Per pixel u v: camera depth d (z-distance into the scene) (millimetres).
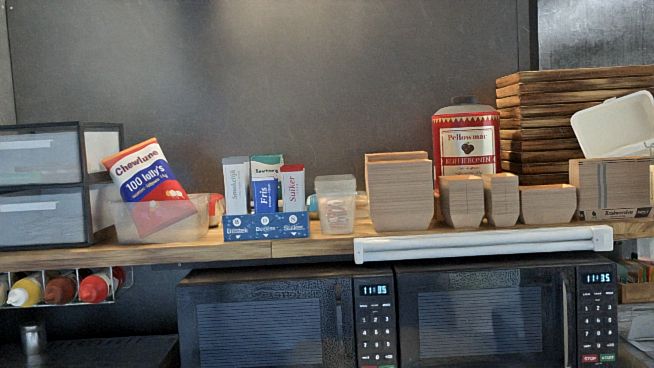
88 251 1673
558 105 1914
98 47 2177
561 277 1553
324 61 2180
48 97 2193
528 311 1582
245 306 1582
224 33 2172
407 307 1582
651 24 4589
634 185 1694
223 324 1586
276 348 1591
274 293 1579
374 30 2170
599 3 4577
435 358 1593
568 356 1540
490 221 1754
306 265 1739
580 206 1700
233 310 1583
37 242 1742
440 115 1912
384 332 1585
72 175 1841
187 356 1594
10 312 2090
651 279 2042
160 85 2188
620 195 1696
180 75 2185
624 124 1876
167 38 2174
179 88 2189
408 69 2182
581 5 4578
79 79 2187
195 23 2170
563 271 1573
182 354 1593
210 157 2210
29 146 1686
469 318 1584
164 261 1674
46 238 1787
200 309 1583
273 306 1582
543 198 1690
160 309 2258
